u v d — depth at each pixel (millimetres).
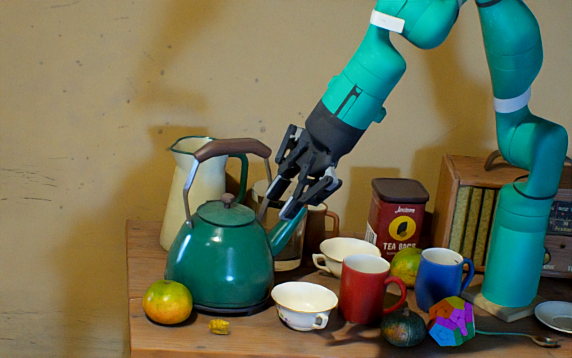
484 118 2663
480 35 2598
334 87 1881
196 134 2602
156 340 2194
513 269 2397
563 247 2555
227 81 2570
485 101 2650
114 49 2520
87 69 2527
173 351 2175
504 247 2391
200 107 2583
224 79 2568
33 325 2708
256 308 2312
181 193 2470
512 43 2174
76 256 2664
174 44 2531
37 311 2698
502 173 2545
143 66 2539
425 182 2698
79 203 2624
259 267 2292
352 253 2529
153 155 2606
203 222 2285
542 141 2306
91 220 2640
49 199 2613
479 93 2642
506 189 2381
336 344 2253
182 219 2477
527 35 2175
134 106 2566
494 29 2167
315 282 2460
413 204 2528
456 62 2612
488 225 2530
